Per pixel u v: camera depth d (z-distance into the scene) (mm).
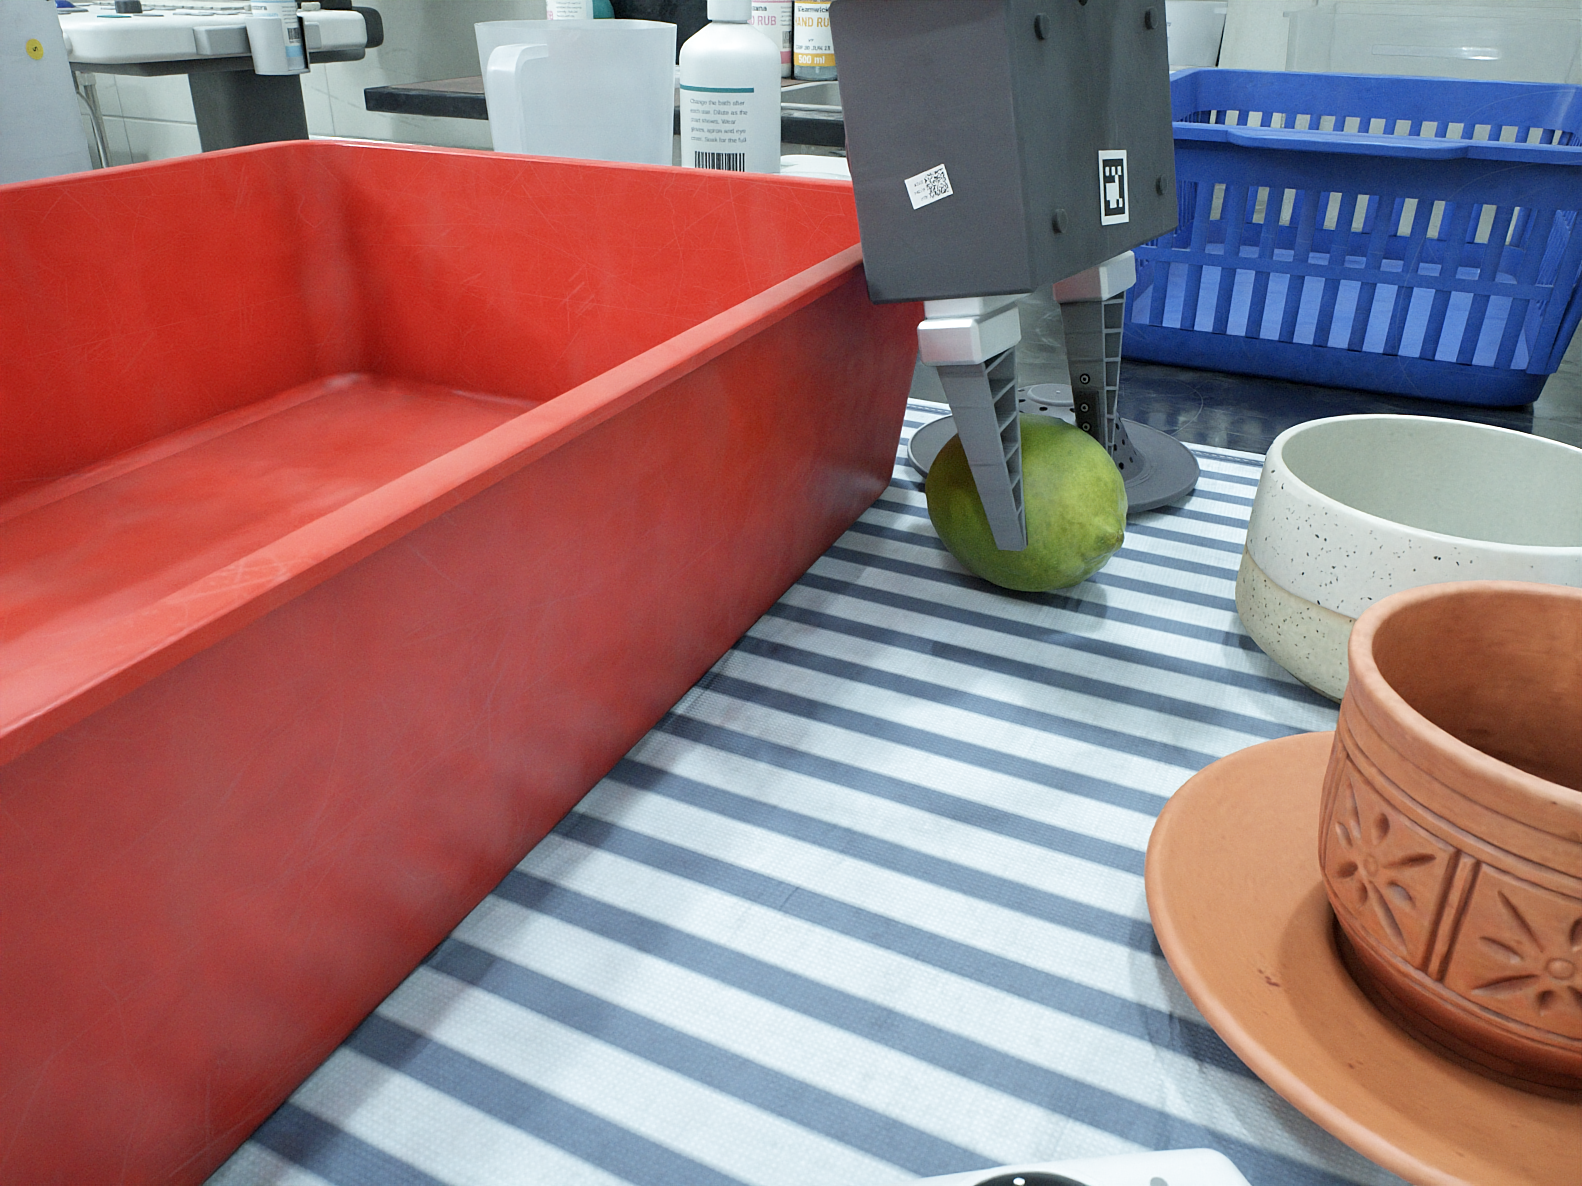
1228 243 595
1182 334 627
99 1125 178
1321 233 864
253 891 194
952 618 392
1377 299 758
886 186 331
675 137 1537
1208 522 461
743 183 482
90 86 2521
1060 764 322
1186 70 849
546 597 253
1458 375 580
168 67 1706
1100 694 352
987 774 317
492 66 657
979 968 256
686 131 864
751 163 861
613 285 518
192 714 171
